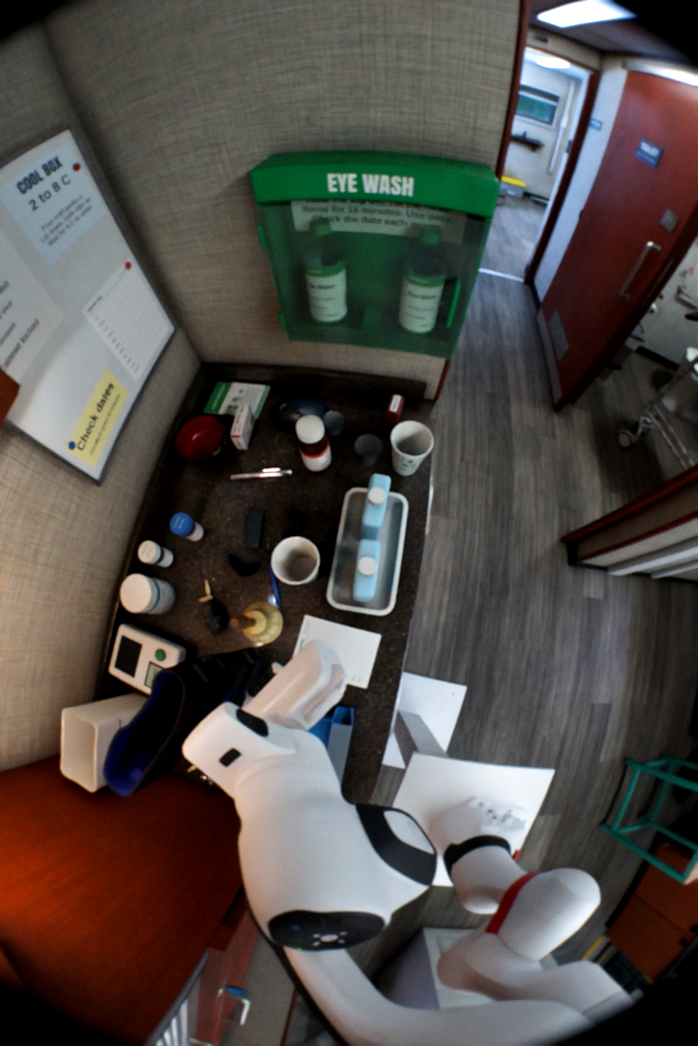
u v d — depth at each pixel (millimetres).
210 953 131
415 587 620
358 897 104
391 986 519
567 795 1062
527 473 1635
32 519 384
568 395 1574
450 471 1667
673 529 799
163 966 85
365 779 506
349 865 126
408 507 672
